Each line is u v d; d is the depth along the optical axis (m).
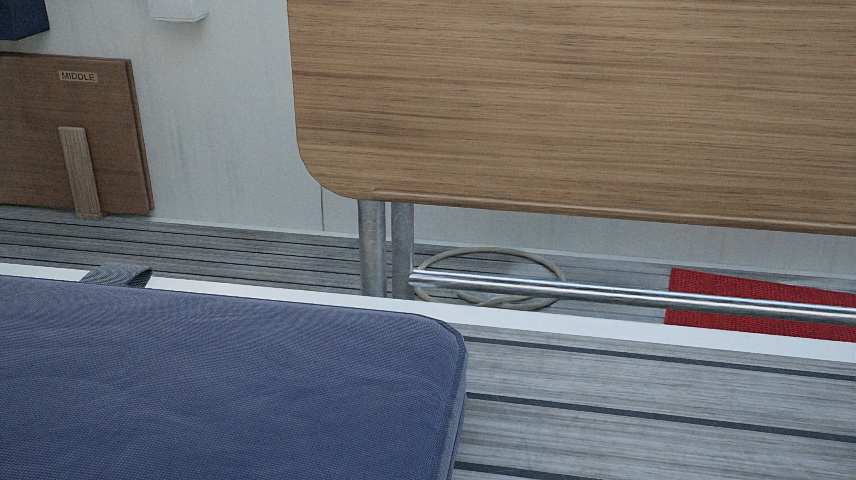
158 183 1.595
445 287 1.114
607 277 1.406
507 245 1.526
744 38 0.697
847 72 0.695
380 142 0.794
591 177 0.773
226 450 0.287
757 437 0.368
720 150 0.742
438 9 0.729
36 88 1.508
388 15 0.739
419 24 0.738
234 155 1.540
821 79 0.701
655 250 1.481
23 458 0.280
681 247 1.470
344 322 0.375
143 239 1.524
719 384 0.403
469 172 0.792
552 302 1.316
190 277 1.391
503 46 0.733
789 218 0.754
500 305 1.294
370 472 0.285
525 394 0.394
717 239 1.452
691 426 0.374
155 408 0.306
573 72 0.733
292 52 0.769
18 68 1.497
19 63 1.492
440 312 0.470
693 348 0.432
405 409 0.318
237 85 1.477
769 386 0.403
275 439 0.295
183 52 1.467
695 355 0.426
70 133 1.521
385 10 0.737
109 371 0.329
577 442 0.362
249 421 0.303
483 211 1.504
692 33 0.702
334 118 0.791
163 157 1.568
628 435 0.367
